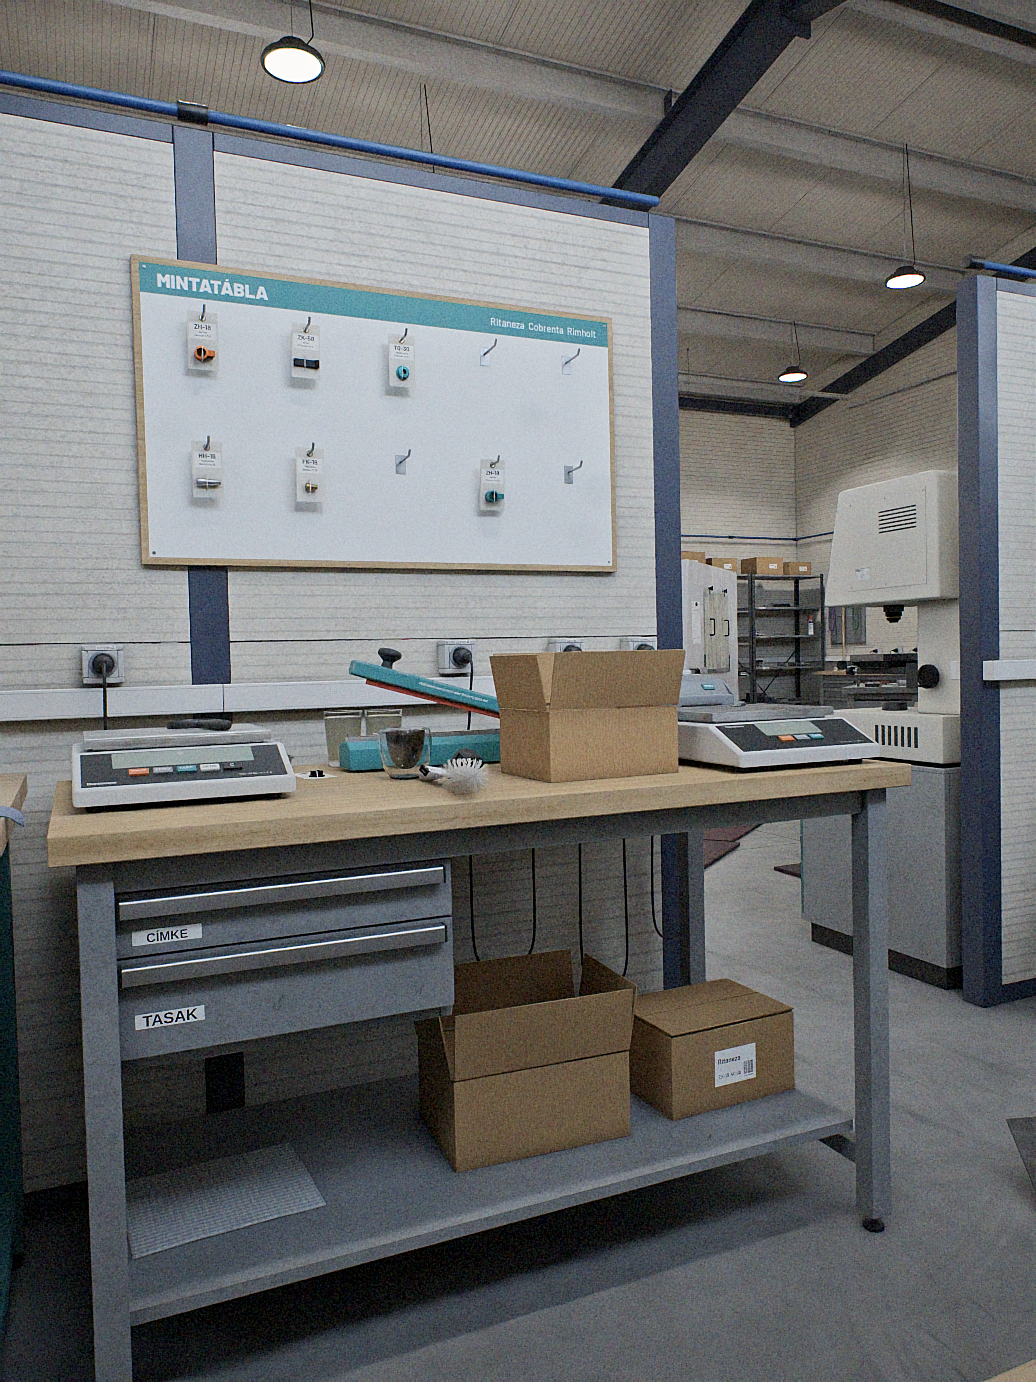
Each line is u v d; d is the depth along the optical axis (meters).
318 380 2.146
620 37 6.281
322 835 1.391
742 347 10.620
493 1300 1.694
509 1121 1.762
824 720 1.911
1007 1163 2.105
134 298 1.994
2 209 1.913
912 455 10.226
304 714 2.167
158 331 2.014
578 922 2.451
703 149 7.411
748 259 8.539
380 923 1.485
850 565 3.606
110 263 1.993
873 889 1.838
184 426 2.037
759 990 3.227
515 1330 1.617
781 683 11.866
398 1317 1.656
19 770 1.945
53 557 1.961
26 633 1.945
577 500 2.405
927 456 10.048
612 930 2.490
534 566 2.362
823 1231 1.873
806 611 11.790
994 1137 2.218
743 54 6.014
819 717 1.945
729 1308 1.659
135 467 2.019
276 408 2.111
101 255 1.985
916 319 10.115
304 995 1.441
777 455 11.775
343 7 5.839
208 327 2.024
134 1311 1.379
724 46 6.115
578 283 2.415
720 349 10.613
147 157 2.016
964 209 8.516
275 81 6.350
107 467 1.998
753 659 11.034
